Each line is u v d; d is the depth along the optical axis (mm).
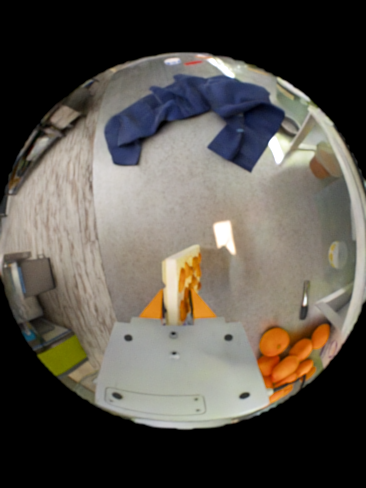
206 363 86
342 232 245
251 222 290
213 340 105
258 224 288
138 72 320
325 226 257
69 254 1383
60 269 1430
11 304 791
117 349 91
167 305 161
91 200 1297
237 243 297
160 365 84
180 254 189
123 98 331
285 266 280
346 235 242
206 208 305
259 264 290
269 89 248
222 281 305
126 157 324
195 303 164
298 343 257
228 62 252
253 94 244
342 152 101
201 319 138
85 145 1310
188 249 241
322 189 253
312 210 263
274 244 283
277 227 281
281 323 283
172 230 319
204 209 305
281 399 267
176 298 159
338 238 249
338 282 250
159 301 166
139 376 73
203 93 282
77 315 1420
